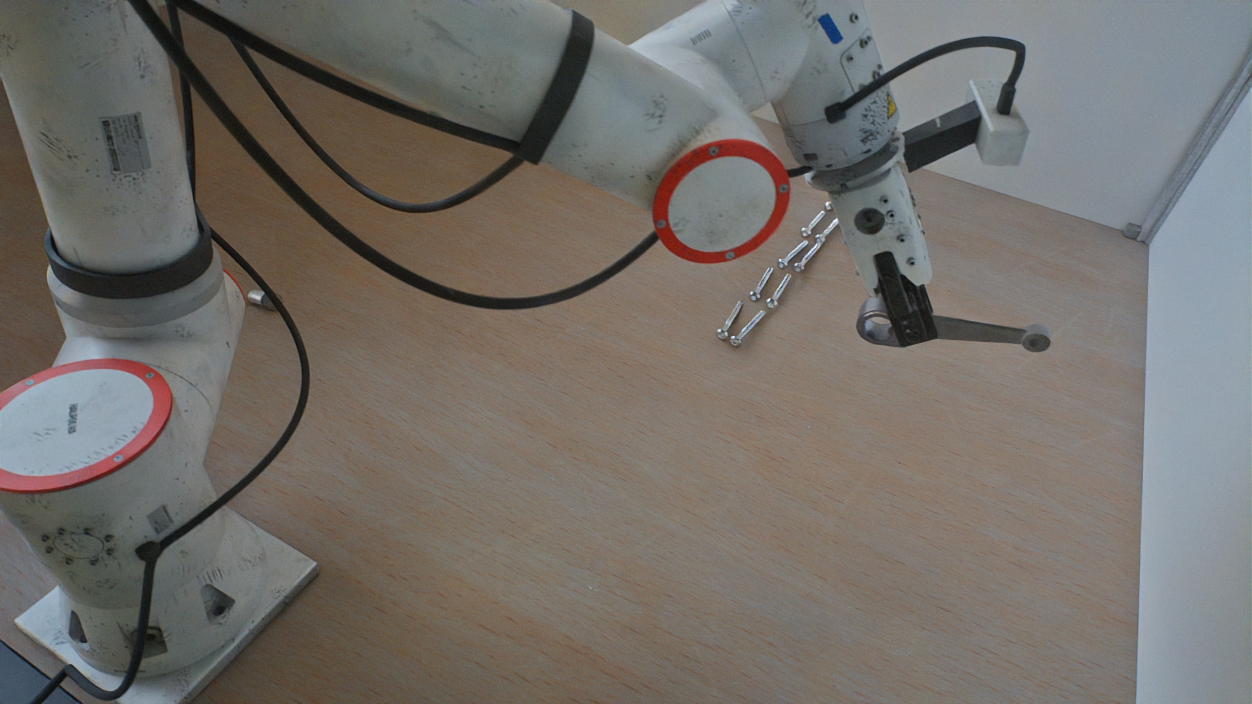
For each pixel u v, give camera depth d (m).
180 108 1.287
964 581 0.743
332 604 0.667
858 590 0.725
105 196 0.507
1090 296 1.121
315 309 0.947
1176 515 0.741
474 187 0.446
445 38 0.351
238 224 1.062
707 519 0.769
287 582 0.661
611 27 1.502
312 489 0.753
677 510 0.774
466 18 0.352
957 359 0.988
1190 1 1.063
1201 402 0.794
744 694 0.642
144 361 0.559
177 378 0.570
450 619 0.667
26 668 0.608
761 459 0.834
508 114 0.381
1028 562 0.766
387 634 0.652
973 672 0.675
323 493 0.750
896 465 0.845
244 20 0.340
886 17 1.258
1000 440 0.888
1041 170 1.278
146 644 0.585
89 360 0.545
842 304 1.052
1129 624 0.724
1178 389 0.869
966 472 0.847
